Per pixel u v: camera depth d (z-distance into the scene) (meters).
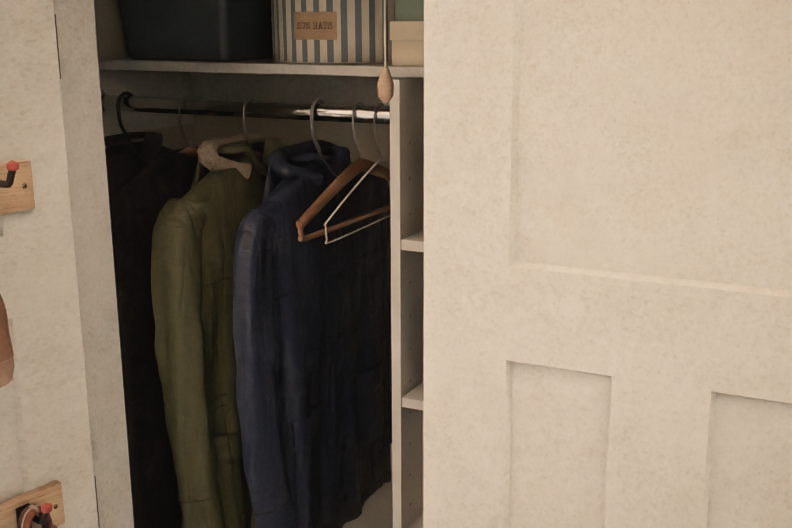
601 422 1.216
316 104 1.837
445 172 1.223
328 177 1.847
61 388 1.508
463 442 1.296
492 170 1.195
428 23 1.189
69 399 1.523
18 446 1.473
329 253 1.864
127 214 1.828
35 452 1.487
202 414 1.798
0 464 1.453
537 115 1.165
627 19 1.096
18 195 1.385
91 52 1.554
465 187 1.215
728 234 1.099
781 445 1.125
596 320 1.179
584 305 1.181
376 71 1.792
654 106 1.104
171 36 2.022
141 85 2.190
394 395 1.857
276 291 1.732
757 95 1.054
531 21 1.144
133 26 2.056
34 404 1.473
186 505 1.837
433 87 1.205
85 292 1.597
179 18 2.000
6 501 1.453
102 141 1.596
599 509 1.243
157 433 1.946
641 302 1.150
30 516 1.429
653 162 1.118
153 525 1.973
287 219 1.731
